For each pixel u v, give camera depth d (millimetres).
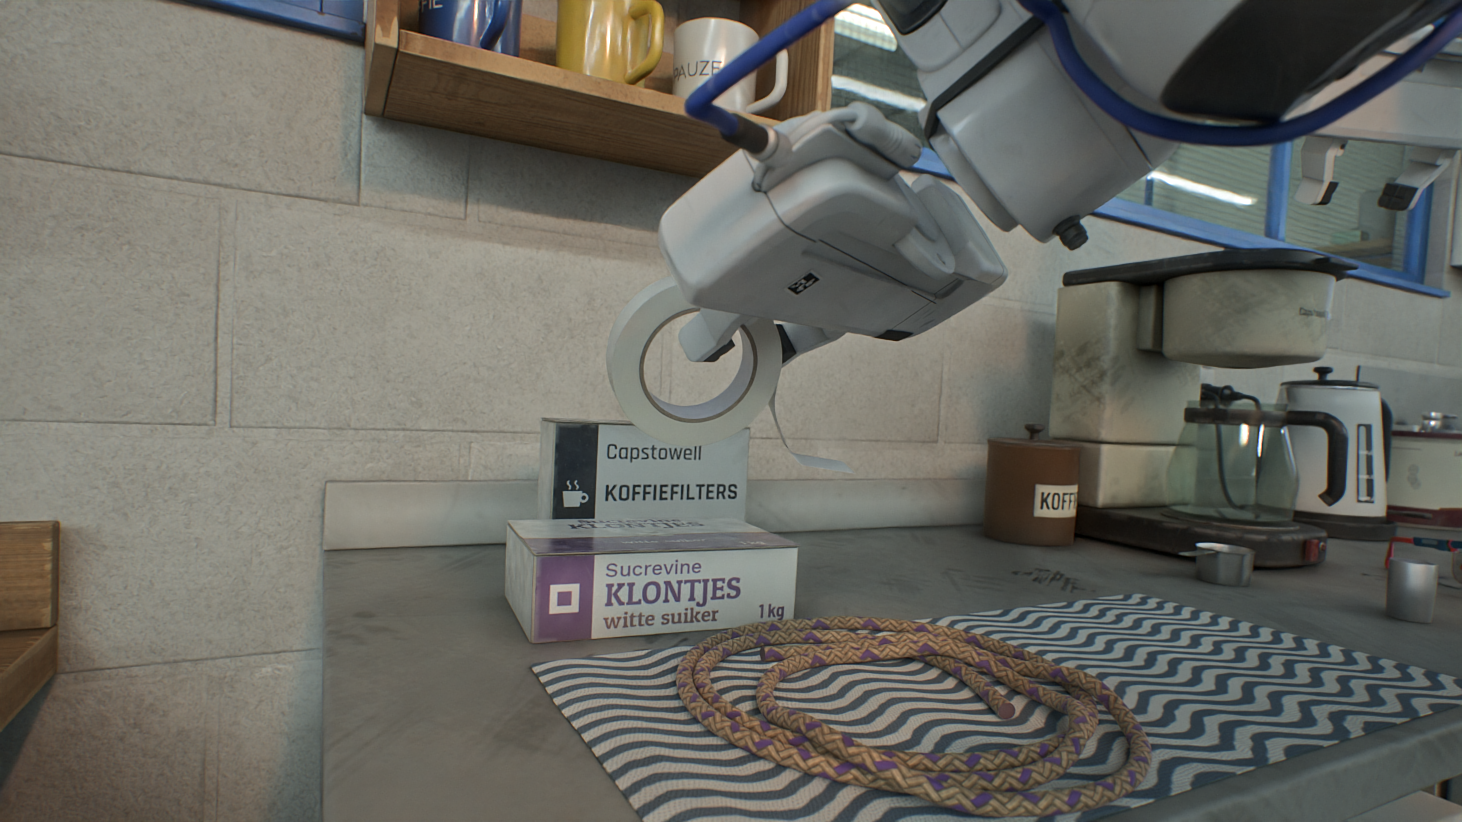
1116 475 941
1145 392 957
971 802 285
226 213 646
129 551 628
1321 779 343
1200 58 183
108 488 619
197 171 633
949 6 289
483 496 732
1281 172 1438
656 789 295
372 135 693
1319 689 445
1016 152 274
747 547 510
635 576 482
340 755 310
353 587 560
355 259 693
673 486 701
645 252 823
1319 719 400
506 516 744
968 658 436
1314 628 586
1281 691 438
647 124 675
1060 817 290
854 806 290
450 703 367
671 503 701
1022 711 392
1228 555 721
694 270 277
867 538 884
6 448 589
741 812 282
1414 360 1648
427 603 530
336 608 507
